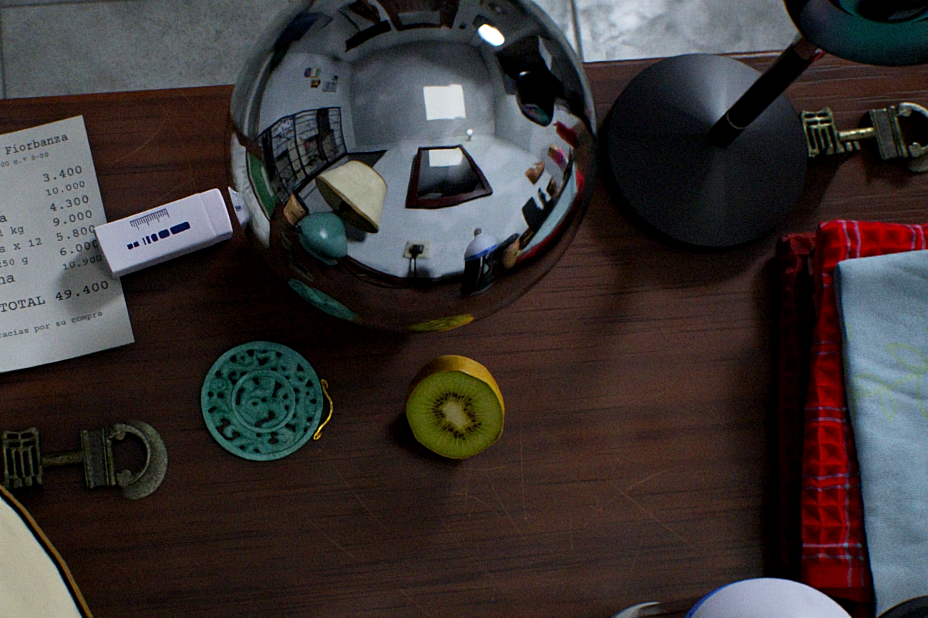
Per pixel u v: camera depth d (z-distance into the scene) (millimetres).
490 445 695
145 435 678
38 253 695
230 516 678
